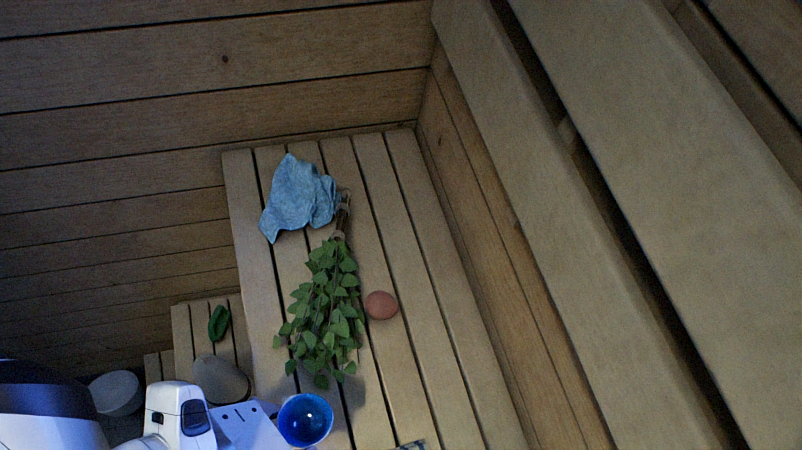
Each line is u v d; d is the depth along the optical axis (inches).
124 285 41.00
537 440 21.54
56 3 18.95
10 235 31.85
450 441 21.75
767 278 8.91
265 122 26.82
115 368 60.26
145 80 22.90
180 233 35.36
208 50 22.07
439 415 22.21
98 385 60.76
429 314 24.25
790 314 8.62
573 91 13.22
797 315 8.51
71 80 22.17
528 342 20.51
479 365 23.24
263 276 24.84
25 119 23.67
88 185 28.83
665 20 10.12
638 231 11.85
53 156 26.21
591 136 12.85
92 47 20.89
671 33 9.99
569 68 13.20
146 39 21.02
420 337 23.74
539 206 16.00
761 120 9.33
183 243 36.68
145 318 48.05
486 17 17.05
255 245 25.58
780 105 9.12
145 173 28.80
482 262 23.60
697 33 10.28
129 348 54.80
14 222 30.70
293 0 20.64
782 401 9.08
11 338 46.61
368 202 27.01
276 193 25.32
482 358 23.39
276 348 22.00
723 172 9.36
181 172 29.31
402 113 28.18
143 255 37.19
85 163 27.14
